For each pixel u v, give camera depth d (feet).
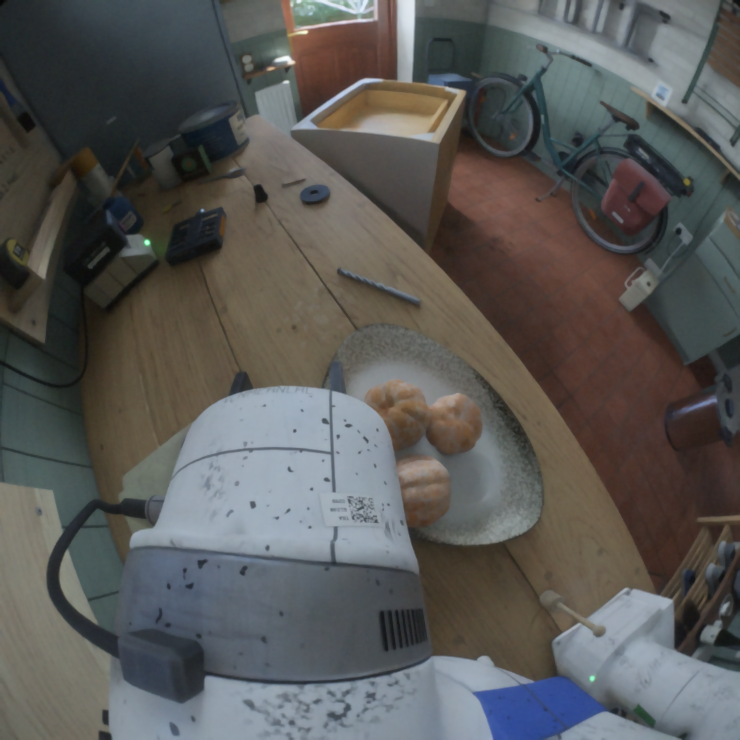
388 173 3.011
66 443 0.891
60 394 0.970
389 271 1.267
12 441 0.567
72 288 1.323
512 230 5.219
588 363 4.160
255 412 0.253
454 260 4.937
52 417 0.859
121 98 1.266
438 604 0.801
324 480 0.212
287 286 1.263
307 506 0.191
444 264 4.917
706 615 1.227
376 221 1.388
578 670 0.515
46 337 0.970
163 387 1.120
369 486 0.226
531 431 0.997
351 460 0.236
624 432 3.709
